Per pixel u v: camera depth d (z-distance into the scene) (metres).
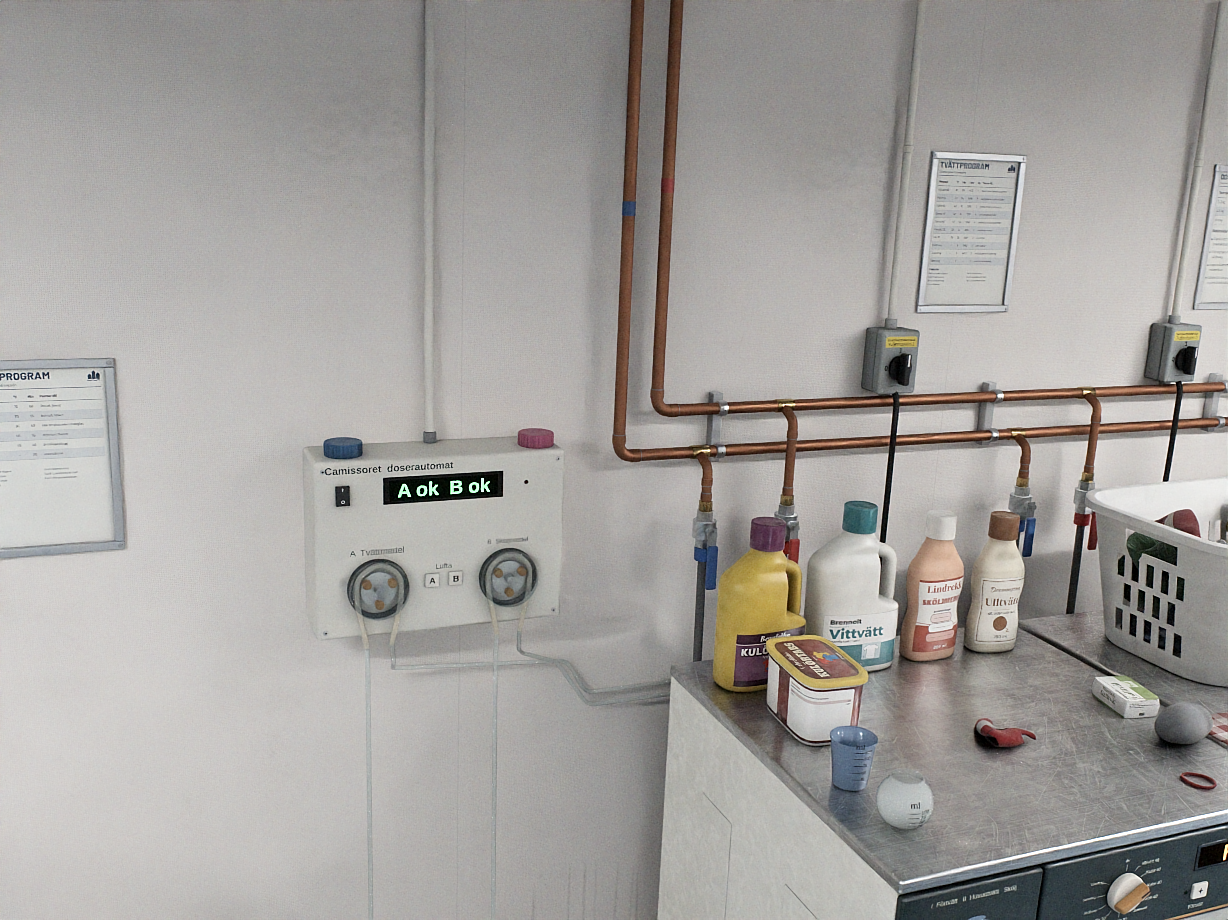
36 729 1.954
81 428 1.864
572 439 2.172
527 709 2.275
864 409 2.385
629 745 2.378
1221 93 2.516
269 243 1.901
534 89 1.993
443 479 1.973
